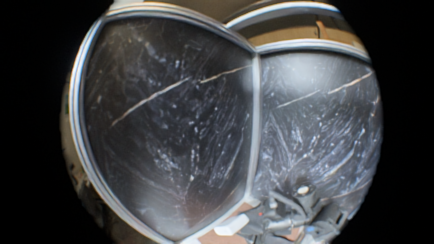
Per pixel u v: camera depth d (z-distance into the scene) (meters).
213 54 0.237
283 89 0.332
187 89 0.208
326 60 0.163
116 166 0.108
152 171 0.169
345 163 0.141
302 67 0.250
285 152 0.363
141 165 0.151
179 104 0.201
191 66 0.202
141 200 0.139
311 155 0.274
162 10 0.085
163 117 0.180
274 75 0.345
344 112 0.154
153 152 0.171
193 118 0.230
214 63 0.245
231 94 0.309
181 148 0.217
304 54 0.225
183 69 0.191
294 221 0.097
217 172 0.317
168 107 0.185
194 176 0.252
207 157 0.277
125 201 0.105
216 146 0.296
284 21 0.762
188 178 0.238
